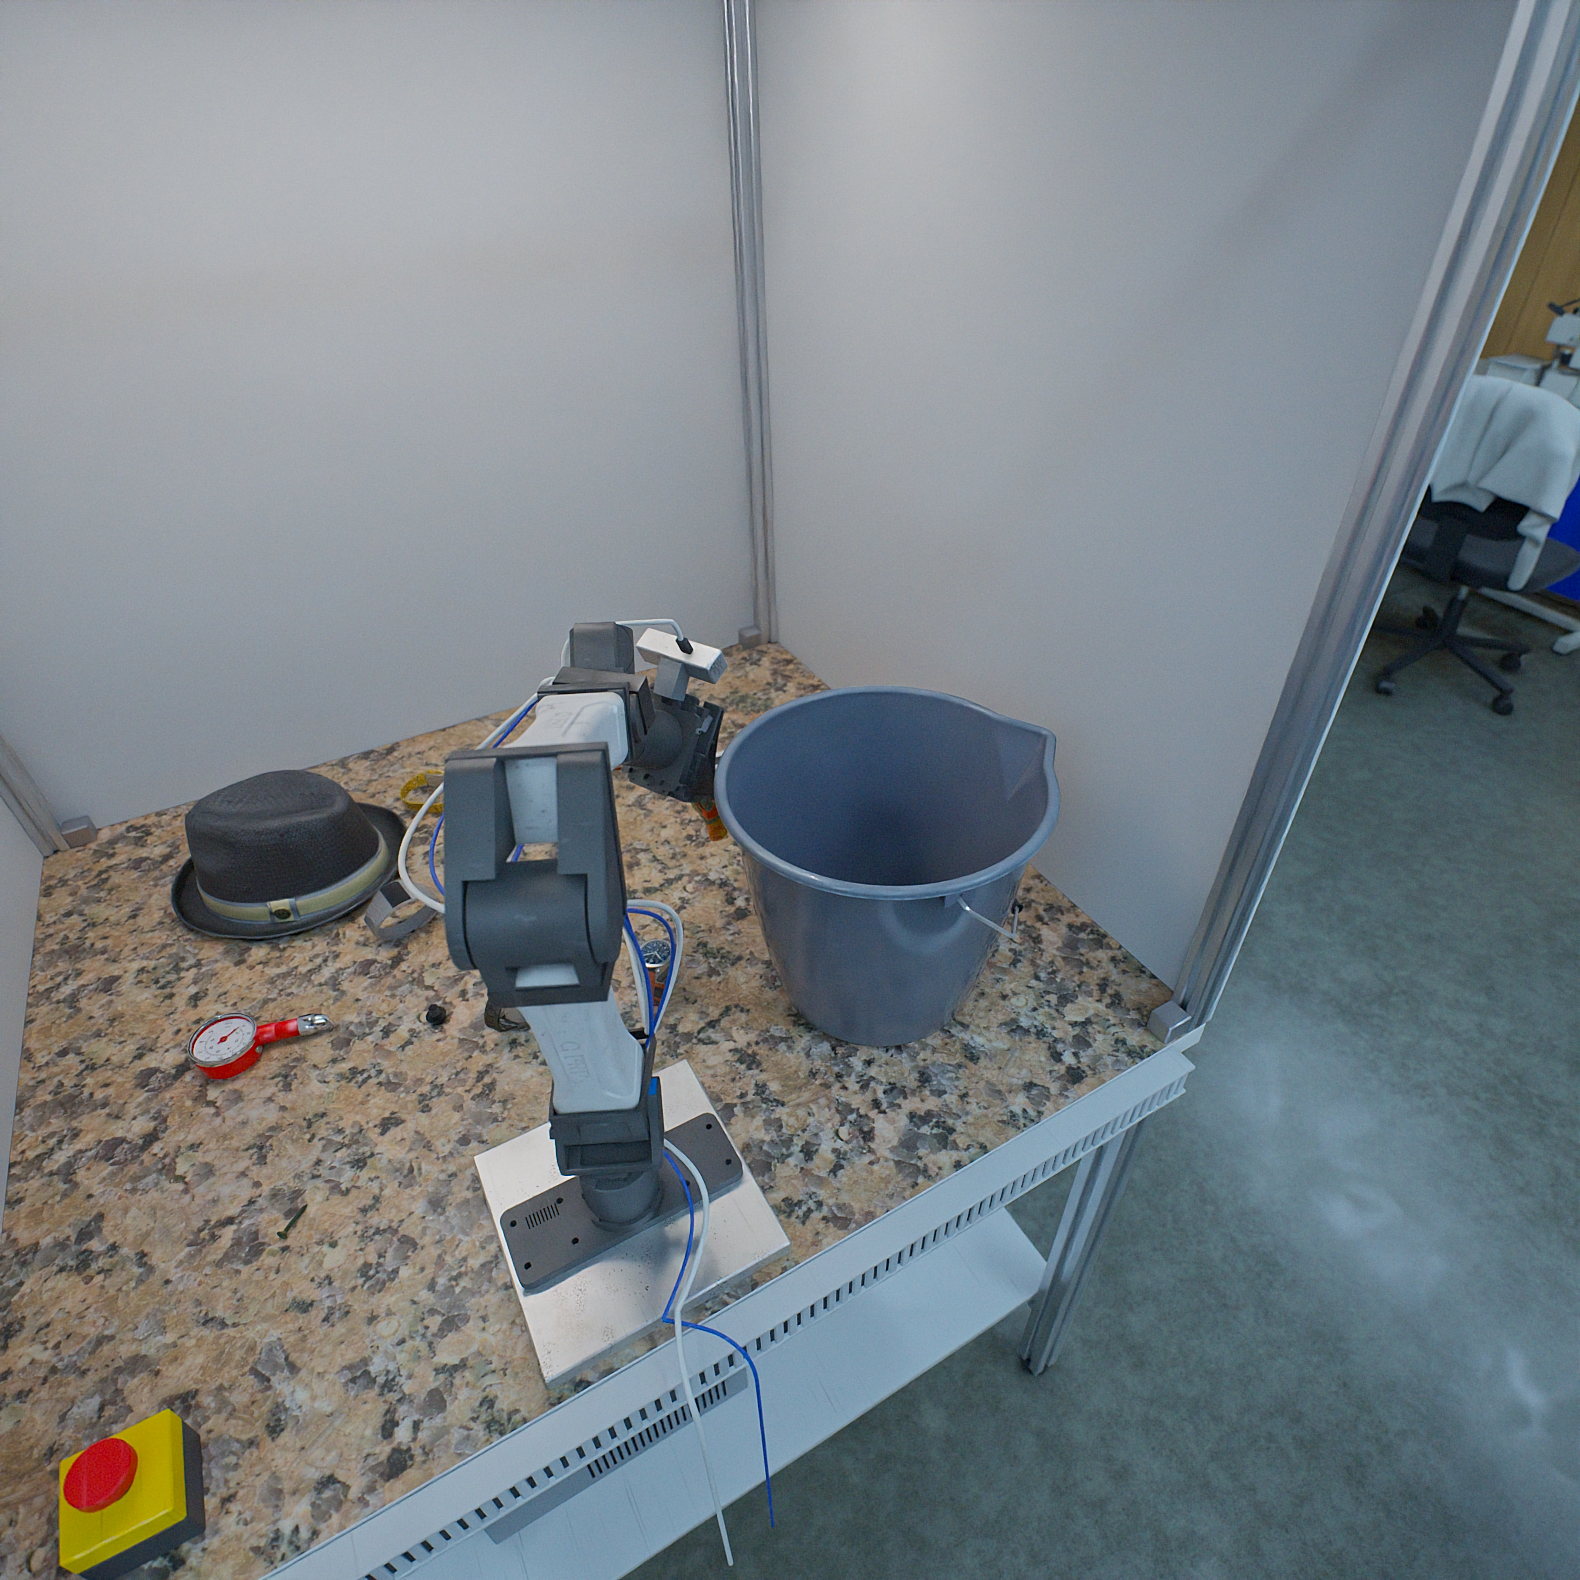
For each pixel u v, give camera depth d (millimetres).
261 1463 662
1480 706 3058
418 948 1051
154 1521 595
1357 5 549
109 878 1149
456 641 1337
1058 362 847
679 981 1010
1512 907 2331
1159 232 715
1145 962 1014
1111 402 810
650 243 1179
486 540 1280
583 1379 703
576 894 521
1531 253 3616
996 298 889
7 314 915
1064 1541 1342
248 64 905
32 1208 814
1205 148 661
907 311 1011
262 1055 939
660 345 1255
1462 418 2604
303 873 1066
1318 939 2255
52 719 1129
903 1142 856
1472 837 2543
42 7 812
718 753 1339
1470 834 2553
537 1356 700
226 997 999
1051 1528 1354
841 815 1030
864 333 1092
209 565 1125
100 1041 955
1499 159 496
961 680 1150
